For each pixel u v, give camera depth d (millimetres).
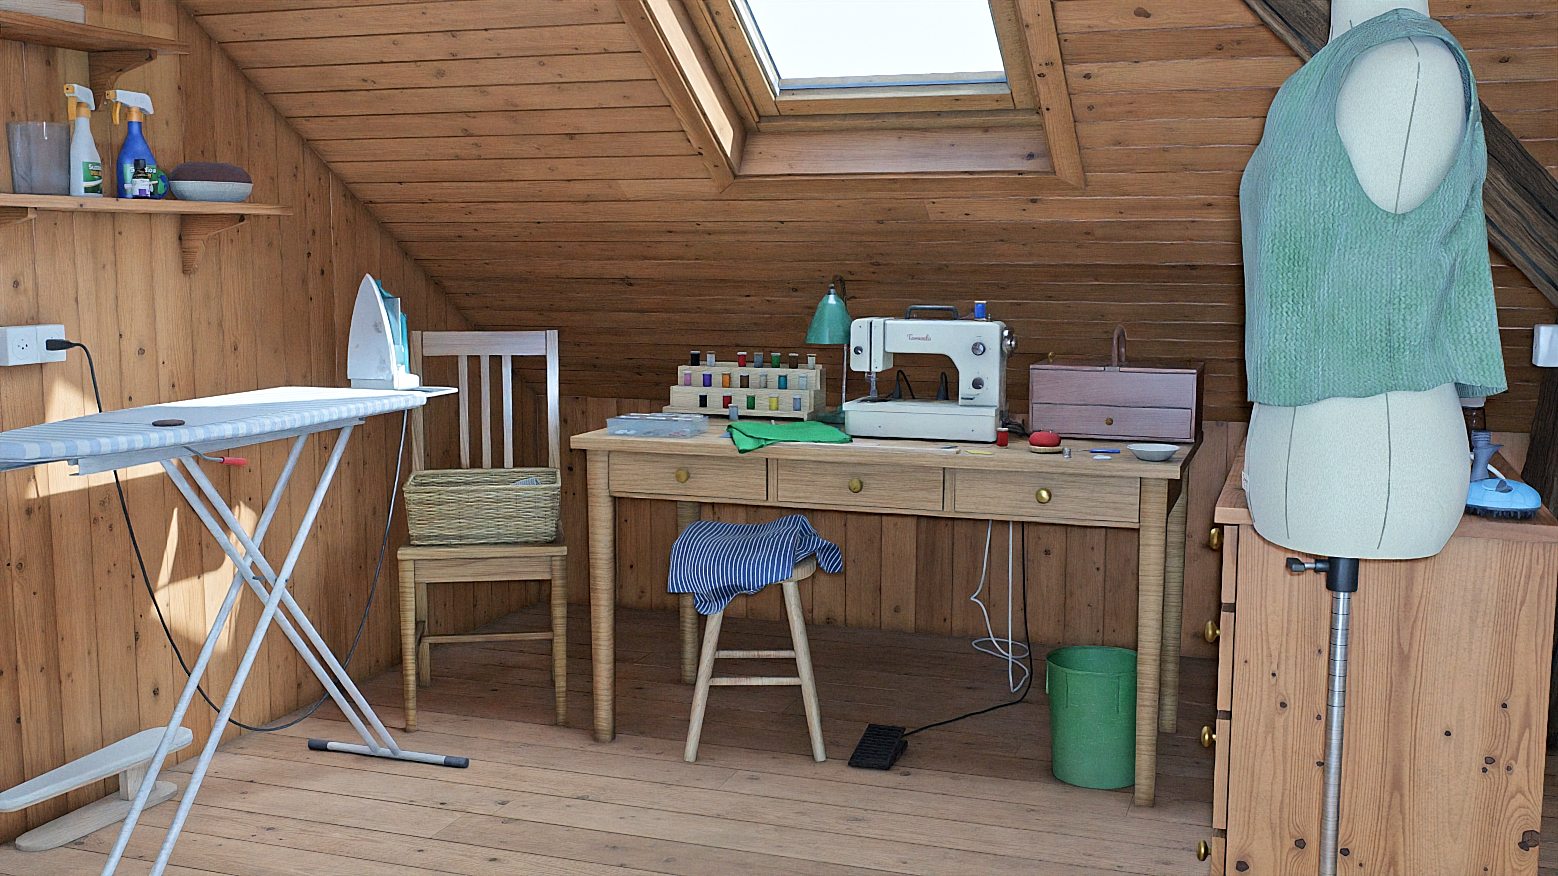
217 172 3391
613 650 3747
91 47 3156
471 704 4060
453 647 4636
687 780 3488
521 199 4009
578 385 5026
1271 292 1817
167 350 3497
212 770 3549
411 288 4423
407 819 3250
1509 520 2162
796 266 4065
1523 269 2692
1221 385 4240
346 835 3162
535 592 5213
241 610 3780
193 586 3613
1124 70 3111
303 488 3991
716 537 3733
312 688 4065
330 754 3661
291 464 3321
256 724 3853
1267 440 1877
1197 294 3835
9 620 3105
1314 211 1773
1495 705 2188
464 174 3945
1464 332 1764
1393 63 1707
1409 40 1735
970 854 3068
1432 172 1729
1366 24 1780
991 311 4097
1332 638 1956
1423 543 1787
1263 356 1832
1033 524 4653
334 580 4136
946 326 3567
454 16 3349
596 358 4812
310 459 4014
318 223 4002
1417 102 1702
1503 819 2203
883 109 3606
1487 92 2977
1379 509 1765
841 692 4178
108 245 3314
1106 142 3339
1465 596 2184
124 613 3407
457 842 3127
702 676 3620
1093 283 3877
